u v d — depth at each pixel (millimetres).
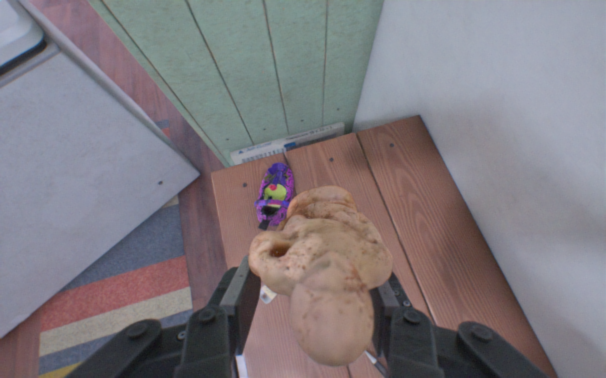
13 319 1067
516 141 313
